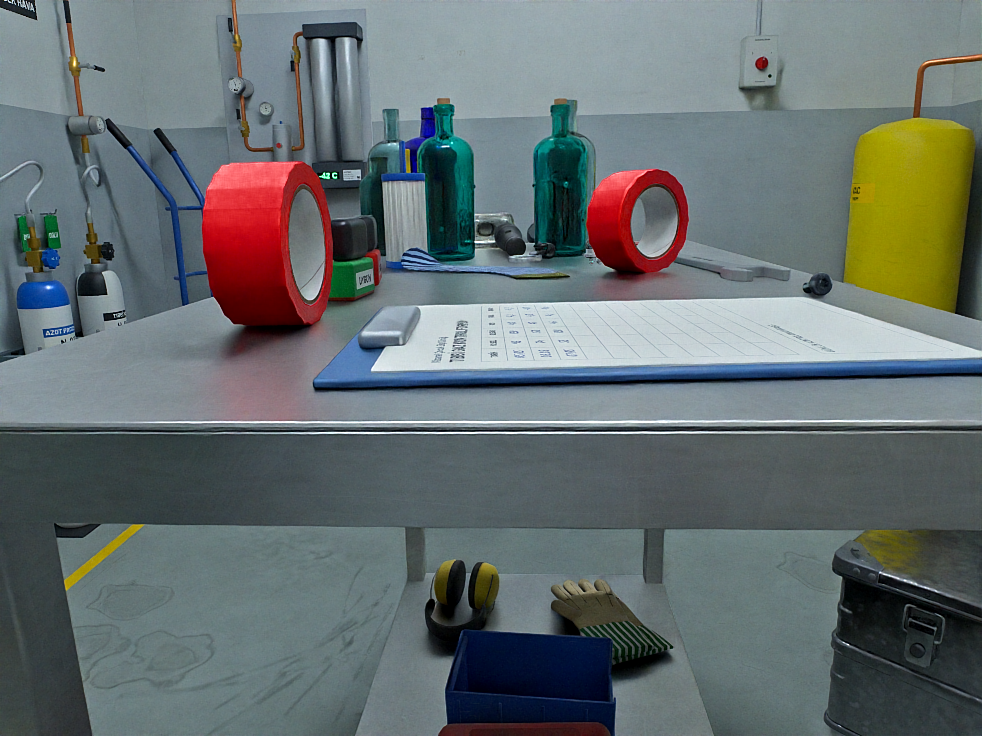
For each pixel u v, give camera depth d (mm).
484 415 286
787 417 275
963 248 2663
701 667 1533
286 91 2865
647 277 758
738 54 2738
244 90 2785
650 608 1401
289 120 2890
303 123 2890
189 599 1844
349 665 1567
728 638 1631
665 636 1310
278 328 498
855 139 2781
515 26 2766
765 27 2710
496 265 933
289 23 2805
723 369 332
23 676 335
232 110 2895
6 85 2146
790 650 1581
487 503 286
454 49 2800
